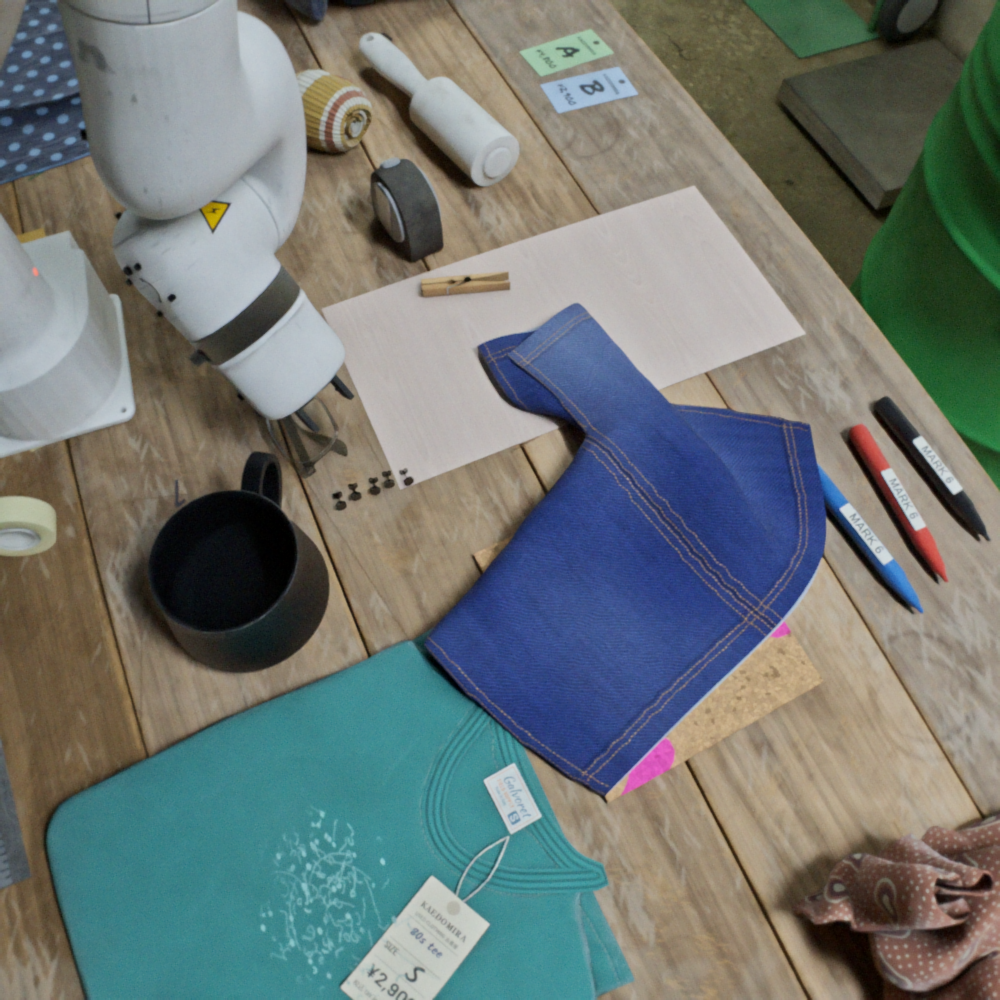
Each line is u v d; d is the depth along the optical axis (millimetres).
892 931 453
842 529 624
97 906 495
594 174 778
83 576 604
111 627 593
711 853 526
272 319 530
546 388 650
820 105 1989
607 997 490
